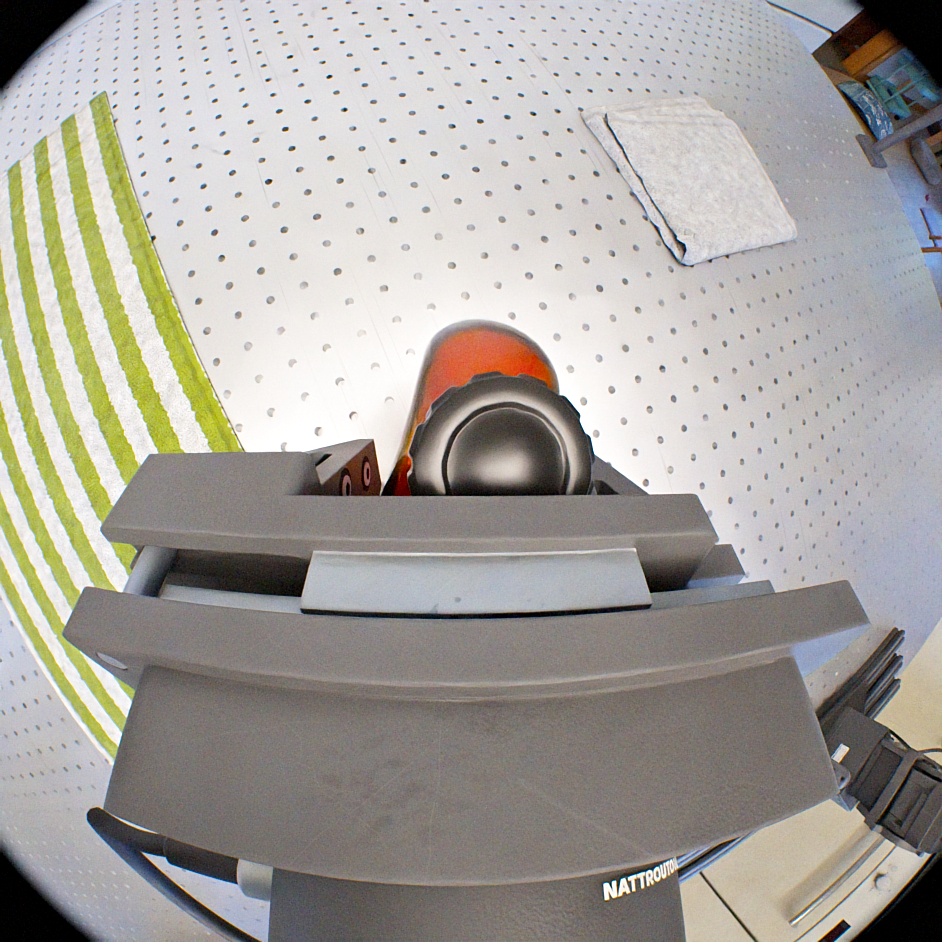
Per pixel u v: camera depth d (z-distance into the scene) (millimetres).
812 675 351
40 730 219
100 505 233
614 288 295
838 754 301
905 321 376
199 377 245
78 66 195
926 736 632
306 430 262
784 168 331
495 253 279
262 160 251
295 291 258
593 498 53
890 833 178
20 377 214
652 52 301
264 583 54
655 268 301
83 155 211
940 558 410
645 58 300
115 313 230
